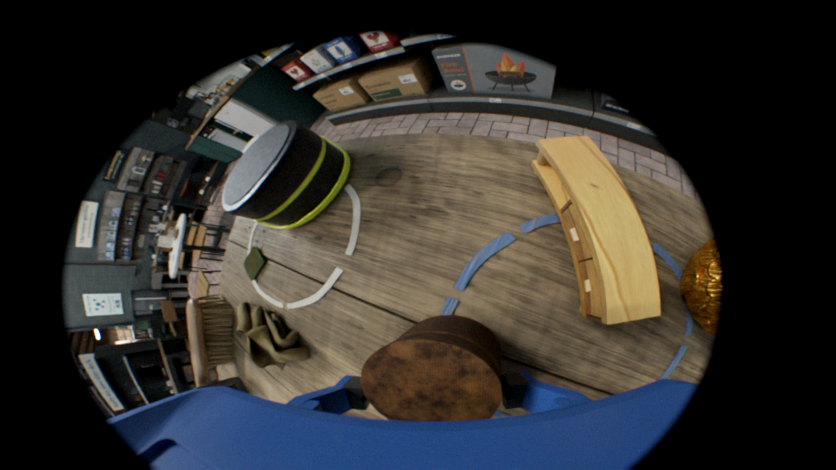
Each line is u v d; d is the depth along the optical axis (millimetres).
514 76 365
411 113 905
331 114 1050
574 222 68
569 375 86
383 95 776
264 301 204
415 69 505
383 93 753
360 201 145
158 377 1268
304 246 172
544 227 93
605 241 55
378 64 567
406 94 737
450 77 503
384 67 546
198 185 2286
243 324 166
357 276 147
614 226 52
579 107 372
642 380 60
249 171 112
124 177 1193
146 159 1303
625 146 402
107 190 1060
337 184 141
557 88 378
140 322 2183
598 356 78
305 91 985
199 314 199
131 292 1991
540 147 63
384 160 135
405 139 126
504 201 101
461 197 113
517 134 671
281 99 913
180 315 1954
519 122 647
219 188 2342
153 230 810
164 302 1089
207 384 221
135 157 1141
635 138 333
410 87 660
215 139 1348
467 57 326
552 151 59
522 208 97
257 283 210
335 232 156
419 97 733
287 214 145
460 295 116
